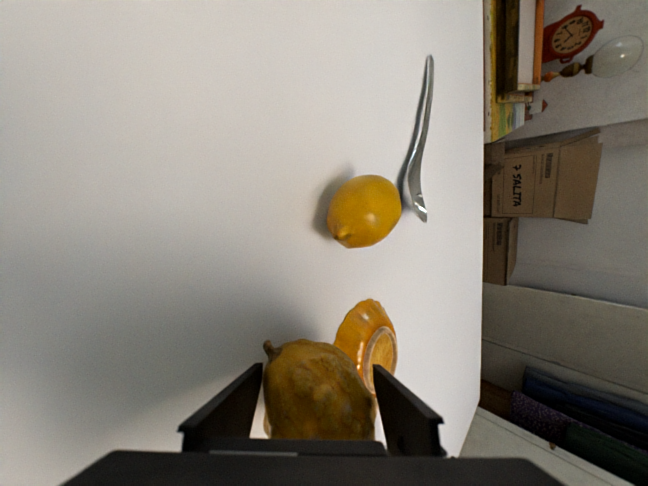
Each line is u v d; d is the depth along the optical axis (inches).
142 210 3.92
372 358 7.89
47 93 3.08
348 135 7.20
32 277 3.15
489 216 62.81
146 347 4.14
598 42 48.78
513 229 62.65
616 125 51.05
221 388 5.16
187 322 4.56
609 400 63.74
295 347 5.32
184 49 4.10
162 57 3.90
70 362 3.48
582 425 60.61
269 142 5.40
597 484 48.61
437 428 2.60
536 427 69.90
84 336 3.57
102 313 3.69
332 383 4.55
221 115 4.63
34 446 3.29
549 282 70.02
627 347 59.25
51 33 3.05
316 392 4.38
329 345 5.46
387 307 9.80
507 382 88.96
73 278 3.43
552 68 51.85
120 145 3.65
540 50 38.10
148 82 3.81
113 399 3.88
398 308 10.48
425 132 9.73
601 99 48.53
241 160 5.00
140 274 3.98
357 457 2.02
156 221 4.07
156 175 4.01
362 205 5.39
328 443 2.49
